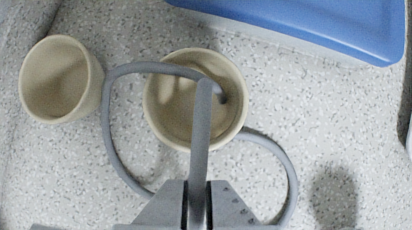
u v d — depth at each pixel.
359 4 0.172
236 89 0.197
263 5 0.170
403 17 0.166
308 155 0.234
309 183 0.233
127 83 0.244
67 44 0.201
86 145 0.243
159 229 0.089
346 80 0.236
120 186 0.240
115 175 0.241
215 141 0.186
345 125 0.234
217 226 0.095
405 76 0.233
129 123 0.242
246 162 0.237
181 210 0.108
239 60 0.240
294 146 0.235
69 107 0.236
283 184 0.234
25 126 0.247
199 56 0.191
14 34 0.200
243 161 0.237
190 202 0.119
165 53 0.243
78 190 0.242
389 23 0.166
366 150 0.232
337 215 0.231
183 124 0.231
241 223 0.097
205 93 0.123
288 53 0.239
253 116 0.238
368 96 0.234
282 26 0.172
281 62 0.239
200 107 0.118
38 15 0.222
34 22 0.221
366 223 0.229
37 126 0.246
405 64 0.233
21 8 0.194
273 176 0.235
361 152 0.232
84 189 0.242
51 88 0.228
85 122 0.244
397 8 0.166
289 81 0.238
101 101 0.219
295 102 0.237
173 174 0.239
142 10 0.246
